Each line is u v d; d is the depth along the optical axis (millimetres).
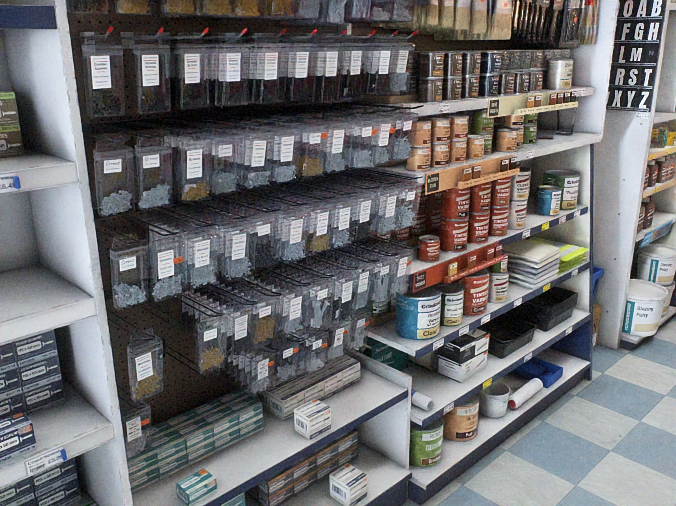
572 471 2408
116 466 1424
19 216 1436
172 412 1864
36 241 1476
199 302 1625
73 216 1266
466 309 2332
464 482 2354
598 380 3059
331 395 2079
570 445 2565
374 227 1823
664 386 2999
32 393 1400
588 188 2844
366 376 2202
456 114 2107
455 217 2200
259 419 1880
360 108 1771
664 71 3186
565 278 2772
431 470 2268
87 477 1611
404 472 2197
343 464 2229
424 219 2334
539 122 2944
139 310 1709
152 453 1645
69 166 1189
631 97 3003
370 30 2078
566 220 2740
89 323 1339
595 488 2314
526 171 2435
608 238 3259
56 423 1377
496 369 2464
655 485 2326
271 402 1969
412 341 2148
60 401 1451
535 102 2340
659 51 2883
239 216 1441
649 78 2924
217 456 1777
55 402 1443
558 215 2712
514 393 2670
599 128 2747
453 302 2219
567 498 2265
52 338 1405
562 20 2484
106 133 1474
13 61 1318
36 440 1318
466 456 2347
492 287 2441
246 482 1675
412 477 2234
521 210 2483
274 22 1806
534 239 3008
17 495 1484
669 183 3360
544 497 2271
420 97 2014
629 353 3323
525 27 2245
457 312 2238
